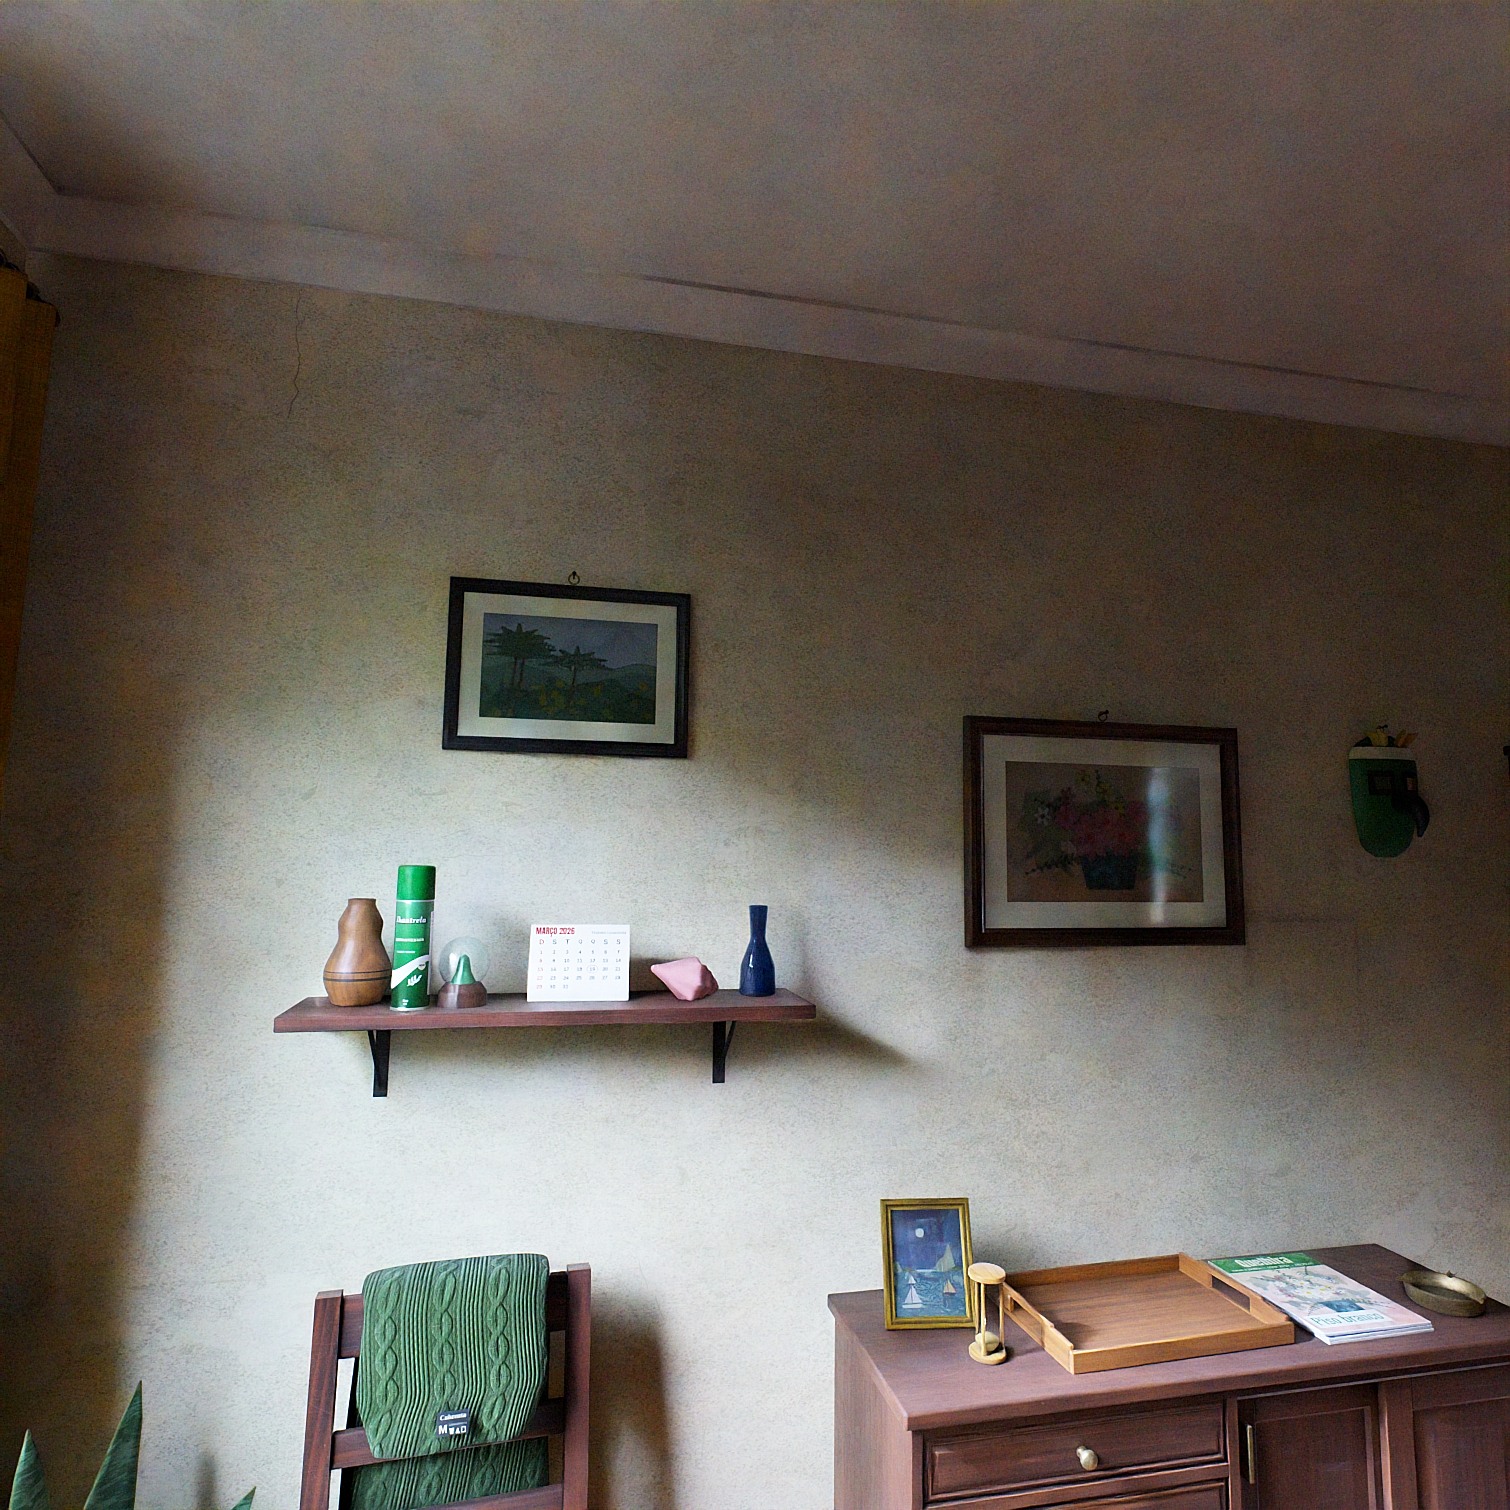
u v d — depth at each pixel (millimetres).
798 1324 1663
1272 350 1952
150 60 1268
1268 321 1847
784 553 1804
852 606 1824
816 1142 1703
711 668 1749
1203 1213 1856
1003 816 1836
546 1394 1453
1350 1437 1494
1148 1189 1836
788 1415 1643
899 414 1888
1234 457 2056
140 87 1314
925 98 1314
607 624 1707
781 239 1620
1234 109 1326
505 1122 1590
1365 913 2011
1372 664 2081
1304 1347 1496
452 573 1663
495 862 1629
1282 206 1521
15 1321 1411
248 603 1584
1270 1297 1632
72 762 1503
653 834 1694
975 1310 1483
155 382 1587
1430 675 2113
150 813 1520
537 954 1543
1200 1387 1402
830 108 1334
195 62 1270
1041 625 1910
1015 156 1421
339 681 1603
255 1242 1491
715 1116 1668
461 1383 1329
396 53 1251
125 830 1509
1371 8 1166
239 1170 1496
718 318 1796
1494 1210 2006
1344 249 1626
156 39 1235
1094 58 1244
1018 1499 1339
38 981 1462
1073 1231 1793
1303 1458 1472
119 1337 1438
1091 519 1961
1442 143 1383
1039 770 1864
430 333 1698
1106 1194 1816
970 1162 1762
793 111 1340
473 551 1675
